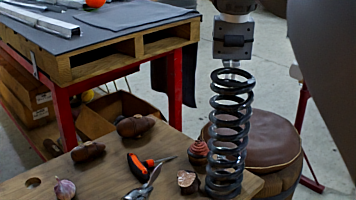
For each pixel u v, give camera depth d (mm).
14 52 1422
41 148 1706
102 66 1167
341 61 183
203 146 854
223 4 592
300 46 219
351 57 177
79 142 1714
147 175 805
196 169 859
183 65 1606
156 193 782
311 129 2341
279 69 3316
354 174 203
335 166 1955
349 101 184
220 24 638
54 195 765
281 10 380
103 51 1345
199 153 849
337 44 184
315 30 198
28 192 769
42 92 1712
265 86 2973
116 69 1274
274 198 1010
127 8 1489
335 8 182
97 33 1165
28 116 1827
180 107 1621
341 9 179
